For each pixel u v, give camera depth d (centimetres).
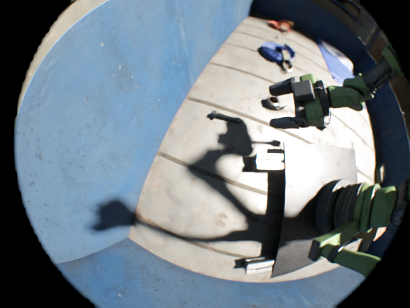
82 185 11.0
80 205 10.1
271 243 26.3
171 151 34.4
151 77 20.5
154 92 23.6
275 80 43.1
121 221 22.1
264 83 42.3
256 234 27.5
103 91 11.7
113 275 8.6
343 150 29.5
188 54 28.8
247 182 32.0
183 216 29.1
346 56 60.6
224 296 14.6
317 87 15.0
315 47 60.6
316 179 27.1
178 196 30.7
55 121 5.3
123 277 10.0
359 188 14.0
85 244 8.6
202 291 15.6
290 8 54.9
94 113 11.5
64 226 5.2
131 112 19.3
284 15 66.4
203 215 29.3
